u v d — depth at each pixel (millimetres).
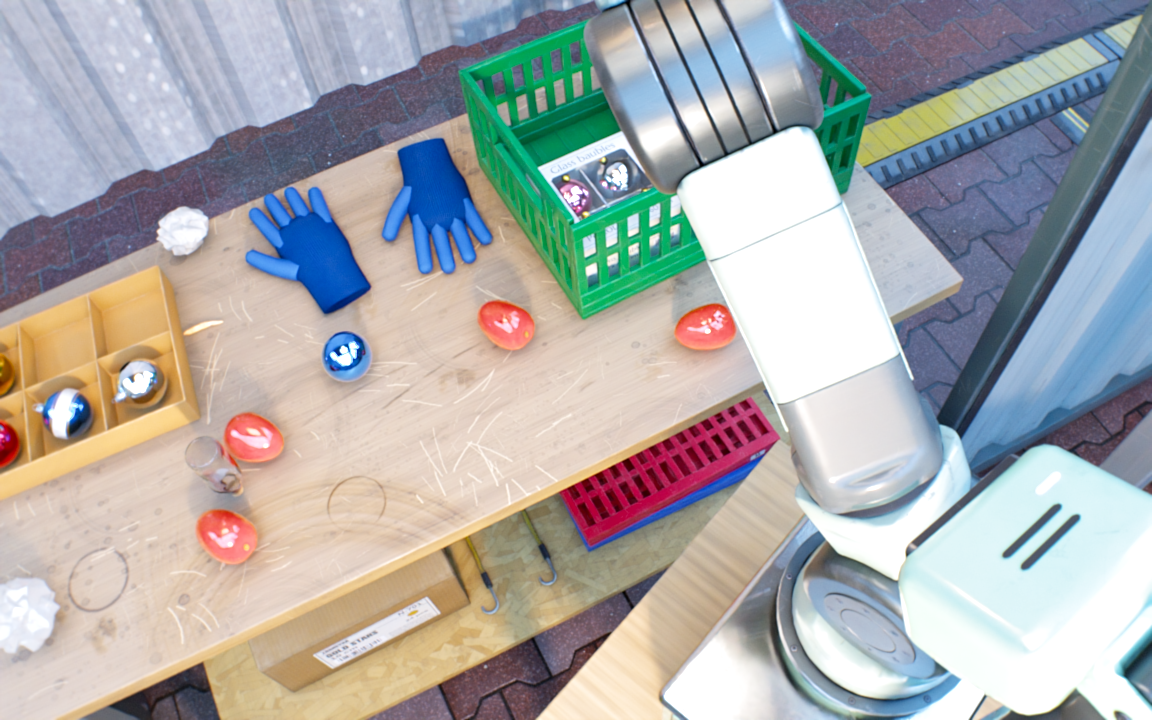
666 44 418
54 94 1020
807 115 436
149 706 1693
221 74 1119
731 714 704
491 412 1050
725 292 486
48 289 2279
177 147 1151
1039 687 282
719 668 724
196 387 1083
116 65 1021
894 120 2400
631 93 423
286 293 1154
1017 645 284
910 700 672
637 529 1681
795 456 559
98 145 1103
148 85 1063
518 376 1074
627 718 930
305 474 1016
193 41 1065
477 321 1118
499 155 1114
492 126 1100
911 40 2644
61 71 1004
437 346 1101
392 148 1283
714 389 1054
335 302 1121
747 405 1745
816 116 440
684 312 1112
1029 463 339
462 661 1562
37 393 1055
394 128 2524
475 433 1036
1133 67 884
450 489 1000
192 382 1085
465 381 1073
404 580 1470
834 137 1164
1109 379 1847
